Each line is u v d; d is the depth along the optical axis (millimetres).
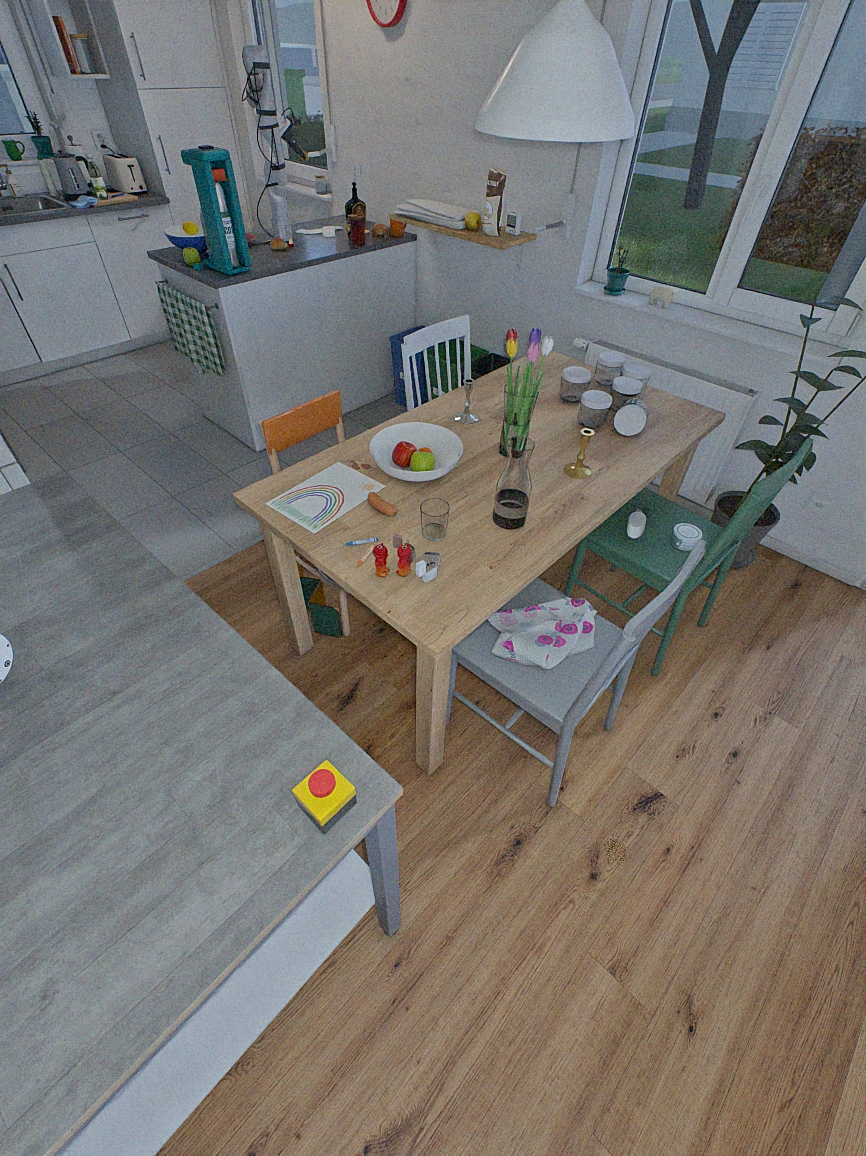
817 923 1521
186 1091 1083
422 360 3263
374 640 2188
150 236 3744
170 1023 670
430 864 1601
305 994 1380
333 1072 1280
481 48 2444
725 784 1797
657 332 2521
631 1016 1366
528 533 1531
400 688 2029
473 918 1506
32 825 830
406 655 2138
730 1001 1393
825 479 2345
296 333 2943
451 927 1490
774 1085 1285
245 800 863
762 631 2271
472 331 3253
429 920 1500
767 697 2041
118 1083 641
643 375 2046
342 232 3172
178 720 960
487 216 2579
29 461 3023
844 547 2429
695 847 1654
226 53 3519
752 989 1412
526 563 1443
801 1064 1313
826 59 1852
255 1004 1179
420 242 3194
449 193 2906
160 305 4002
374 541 1488
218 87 3616
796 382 2107
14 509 1365
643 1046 1326
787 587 2460
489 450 1836
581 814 1715
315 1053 1303
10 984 694
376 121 2999
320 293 2927
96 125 3698
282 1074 1276
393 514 1558
